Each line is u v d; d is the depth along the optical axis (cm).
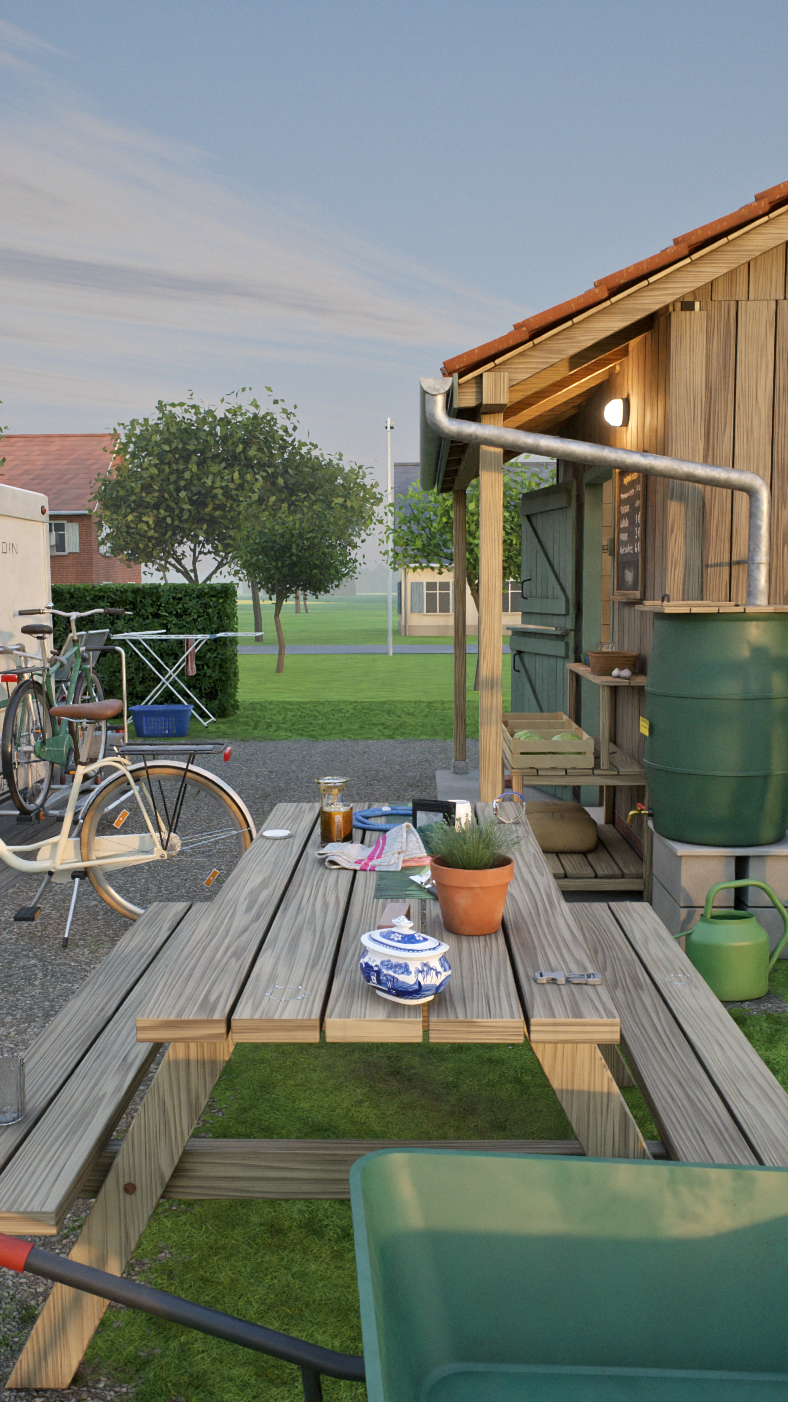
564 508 719.0
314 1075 326.2
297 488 4200.7
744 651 411.4
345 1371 146.6
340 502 4051.7
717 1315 152.1
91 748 785.9
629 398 553.8
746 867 424.8
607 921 319.5
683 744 420.9
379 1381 107.9
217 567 4220.1
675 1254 153.4
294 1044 348.5
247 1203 258.6
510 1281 150.3
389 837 267.3
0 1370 204.2
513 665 792.8
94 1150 193.0
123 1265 196.6
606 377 613.6
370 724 1164.5
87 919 482.0
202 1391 198.4
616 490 578.0
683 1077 217.9
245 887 242.4
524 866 258.8
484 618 472.6
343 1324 216.1
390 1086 318.7
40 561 729.1
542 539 763.3
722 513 464.2
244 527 2622.1
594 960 286.3
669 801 429.8
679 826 428.4
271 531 2603.8
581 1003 173.5
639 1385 146.7
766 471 462.1
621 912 328.1
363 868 256.1
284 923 216.2
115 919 481.7
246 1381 200.8
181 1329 213.0
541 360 443.4
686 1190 155.6
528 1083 320.2
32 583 713.9
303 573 2623.2
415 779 828.6
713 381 458.9
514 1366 147.6
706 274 438.8
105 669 1222.2
